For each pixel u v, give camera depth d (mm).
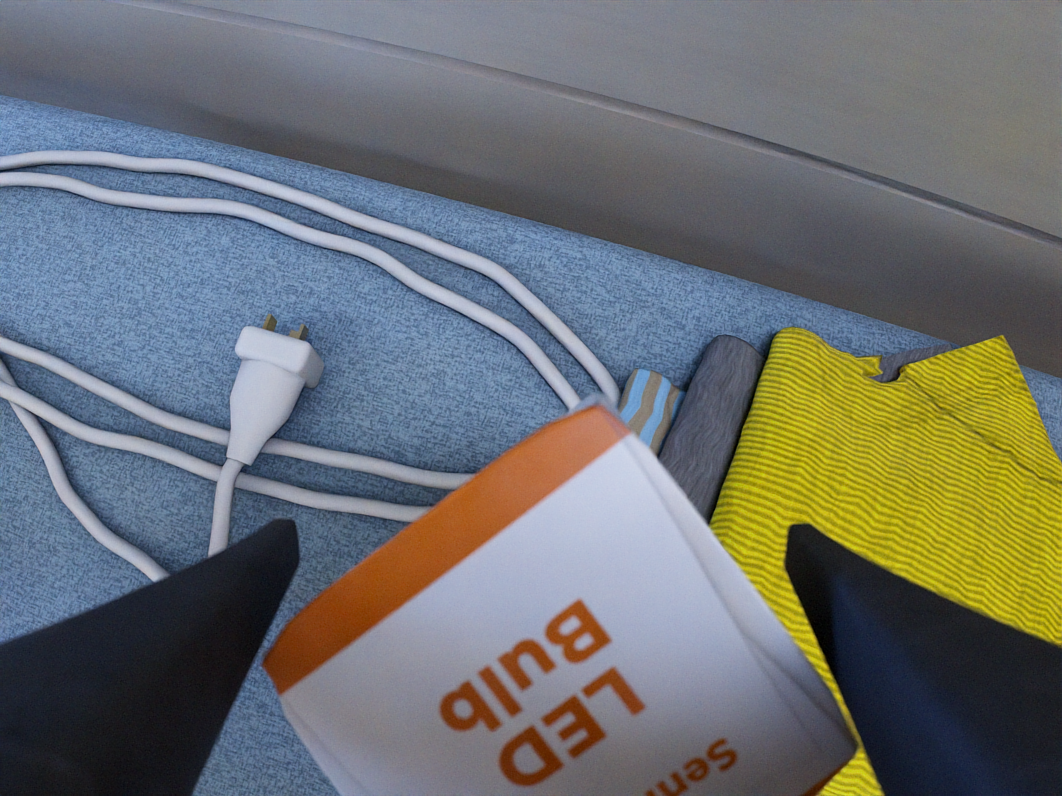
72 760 65
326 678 105
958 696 75
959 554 267
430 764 103
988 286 330
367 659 105
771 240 355
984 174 260
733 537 261
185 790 83
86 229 325
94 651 83
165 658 84
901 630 89
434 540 105
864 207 307
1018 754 64
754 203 330
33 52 371
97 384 303
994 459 285
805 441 273
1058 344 356
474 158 364
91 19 329
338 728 104
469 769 103
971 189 270
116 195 322
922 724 76
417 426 305
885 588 100
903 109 244
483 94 312
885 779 84
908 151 263
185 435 304
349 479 300
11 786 60
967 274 327
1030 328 352
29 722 68
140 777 73
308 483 300
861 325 314
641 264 320
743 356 299
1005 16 193
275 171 330
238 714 280
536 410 306
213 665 93
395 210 325
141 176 330
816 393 286
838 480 270
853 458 275
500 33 271
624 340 312
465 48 284
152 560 288
